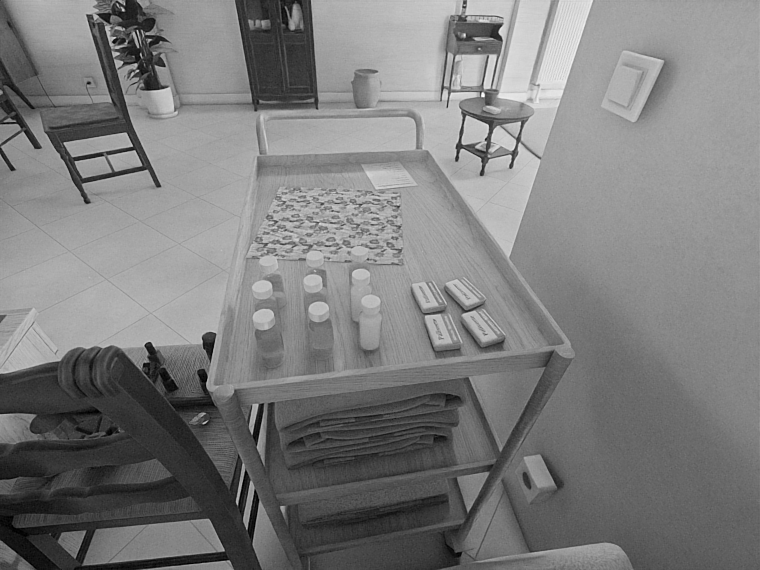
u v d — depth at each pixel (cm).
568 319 78.8
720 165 46.9
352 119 389.9
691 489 54.6
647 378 60.5
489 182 284.3
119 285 183.7
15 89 370.5
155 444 48.1
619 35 60.0
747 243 44.7
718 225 47.7
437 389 61.0
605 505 72.7
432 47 416.4
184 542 103.8
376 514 93.7
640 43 56.4
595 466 74.5
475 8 399.1
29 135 299.6
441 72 434.7
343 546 88.0
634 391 63.3
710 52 46.8
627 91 55.3
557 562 54.1
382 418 63.2
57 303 173.1
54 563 76.0
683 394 54.5
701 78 48.2
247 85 410.9
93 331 160.8
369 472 70.8
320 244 69.4
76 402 38.3
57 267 192.9
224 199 252.4
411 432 67.2
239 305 56.8
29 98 385.1
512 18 408.5
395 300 58.6
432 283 59.8
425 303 56.2
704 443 52.0
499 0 398.0
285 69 379.5
